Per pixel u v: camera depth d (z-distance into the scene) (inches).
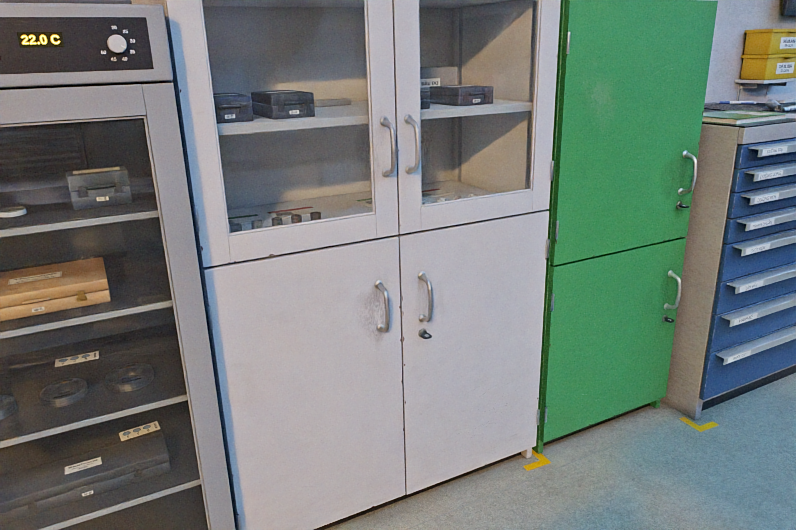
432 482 65.74
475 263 60.16
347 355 56.21
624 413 80.91
